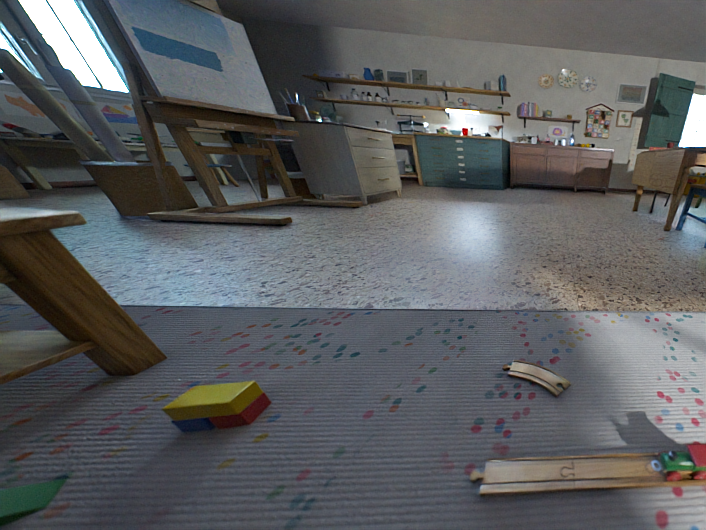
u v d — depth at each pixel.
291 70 3.264
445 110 3.390
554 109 3.642
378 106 3.502
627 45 3.115
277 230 1.297
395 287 0.819
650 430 0.417
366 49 3.209
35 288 0.368
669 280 0.991
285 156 3.615
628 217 2.156
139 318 0.604
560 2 2.354
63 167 1.983
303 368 0.495
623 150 3.960
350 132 1.784
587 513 0.314
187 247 1.028
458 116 3.614
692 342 0.636
